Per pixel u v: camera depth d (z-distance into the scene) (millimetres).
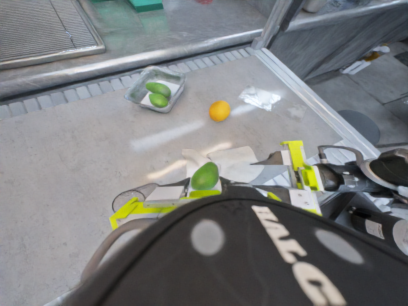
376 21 861
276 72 472
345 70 1772
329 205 284
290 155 194
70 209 267
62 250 245
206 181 175
